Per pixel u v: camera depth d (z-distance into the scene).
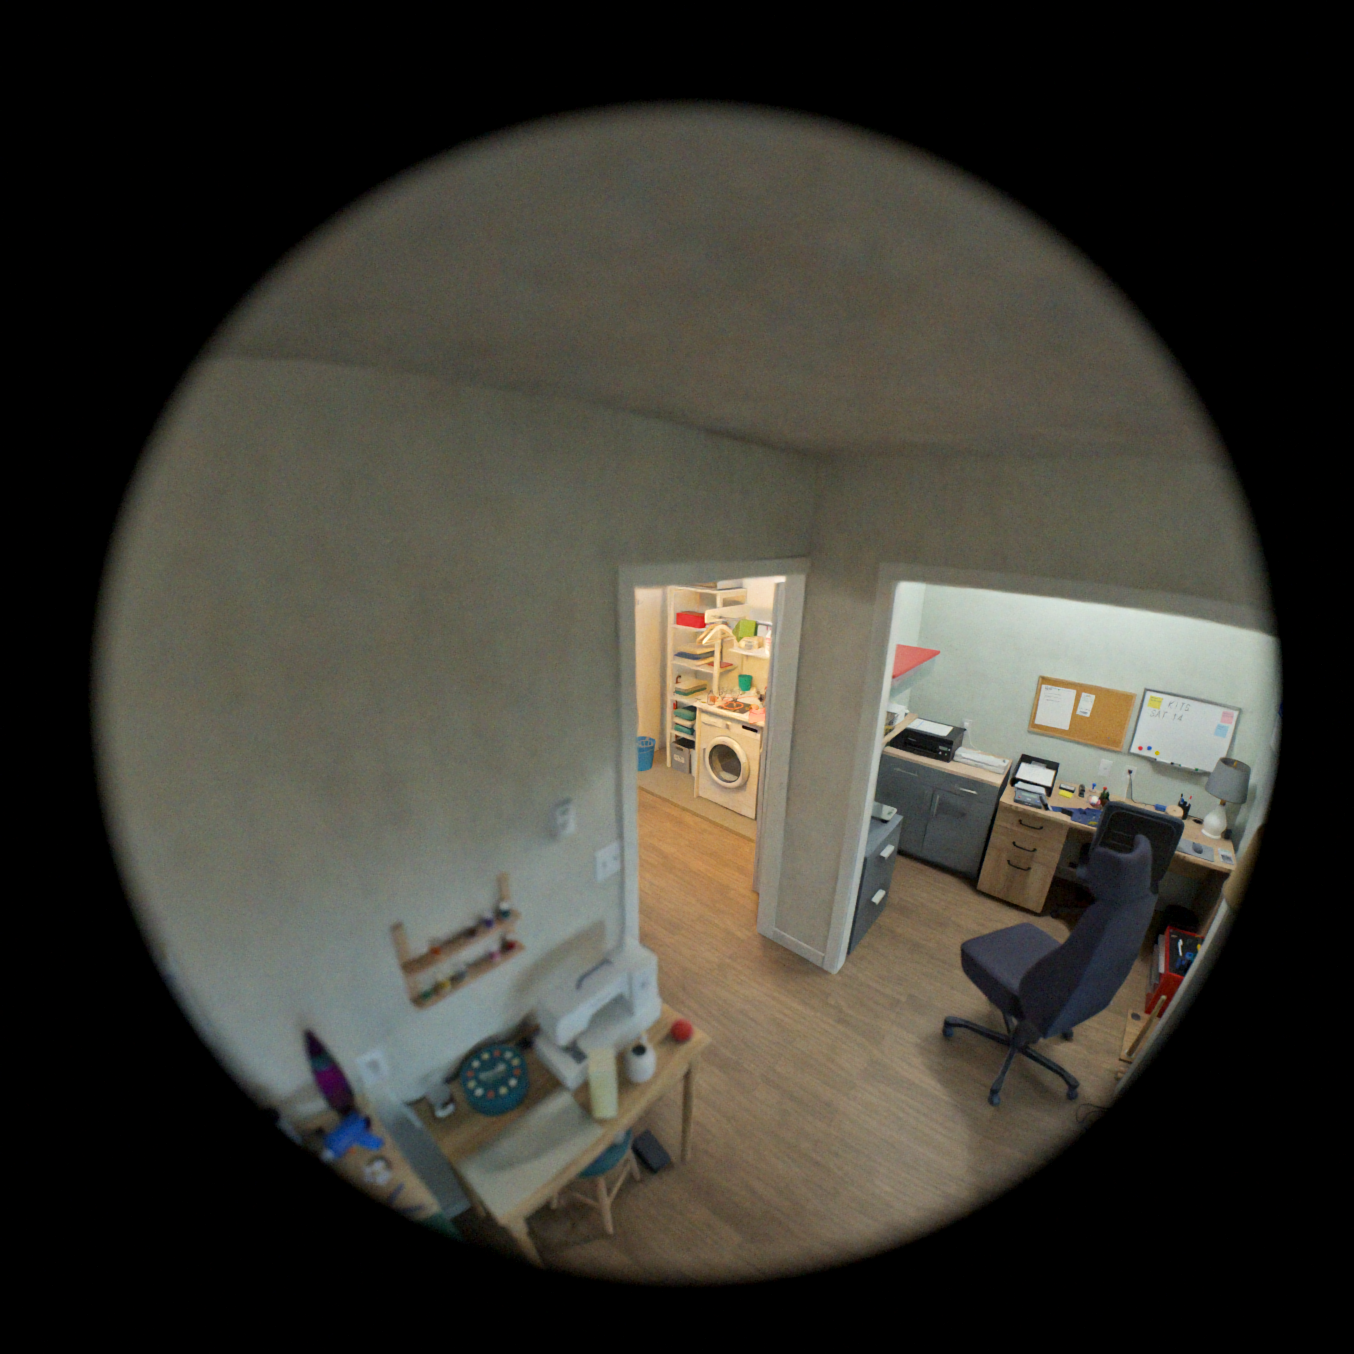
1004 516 1.775
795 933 2.861
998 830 3.159
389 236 0.458
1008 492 1.747
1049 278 0.496
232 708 0.864
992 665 3.540
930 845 3.591
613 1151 1.462
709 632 4.440
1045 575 1.729
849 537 2.183
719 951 2.888
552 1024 1.355
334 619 0.973
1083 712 3.194
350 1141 0.950
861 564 2.175
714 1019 2.450
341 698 1.015
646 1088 1.415
